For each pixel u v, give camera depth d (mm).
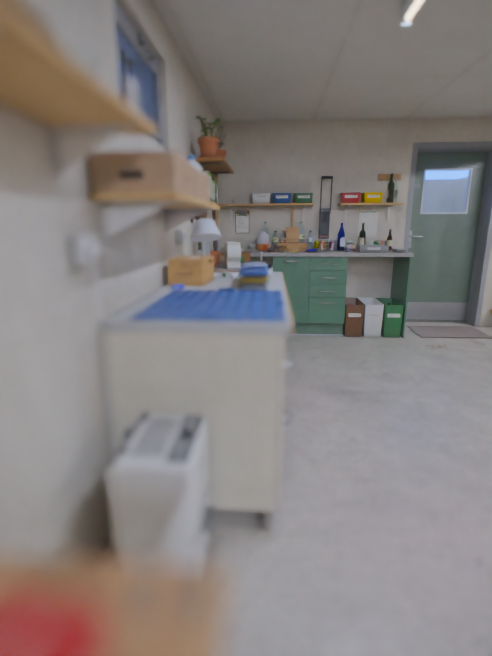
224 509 1766
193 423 1397
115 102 909
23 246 1023
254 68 2979
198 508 1298
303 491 1883
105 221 1505
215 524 1678
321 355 3833
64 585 416
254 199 4532
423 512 1743
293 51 2688
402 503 1800
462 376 3294
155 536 1218
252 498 1615
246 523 1683
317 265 4281
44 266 1118
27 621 314
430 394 2949
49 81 773
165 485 1172
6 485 970
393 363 3606
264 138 4551
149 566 438
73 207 1276
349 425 2499
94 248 1264
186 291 2090
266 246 4552
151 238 2105
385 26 2352
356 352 3919
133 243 1833
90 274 1403
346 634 1226
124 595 404
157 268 2224
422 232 4875
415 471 2032
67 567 437
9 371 975
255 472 1585
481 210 4746
